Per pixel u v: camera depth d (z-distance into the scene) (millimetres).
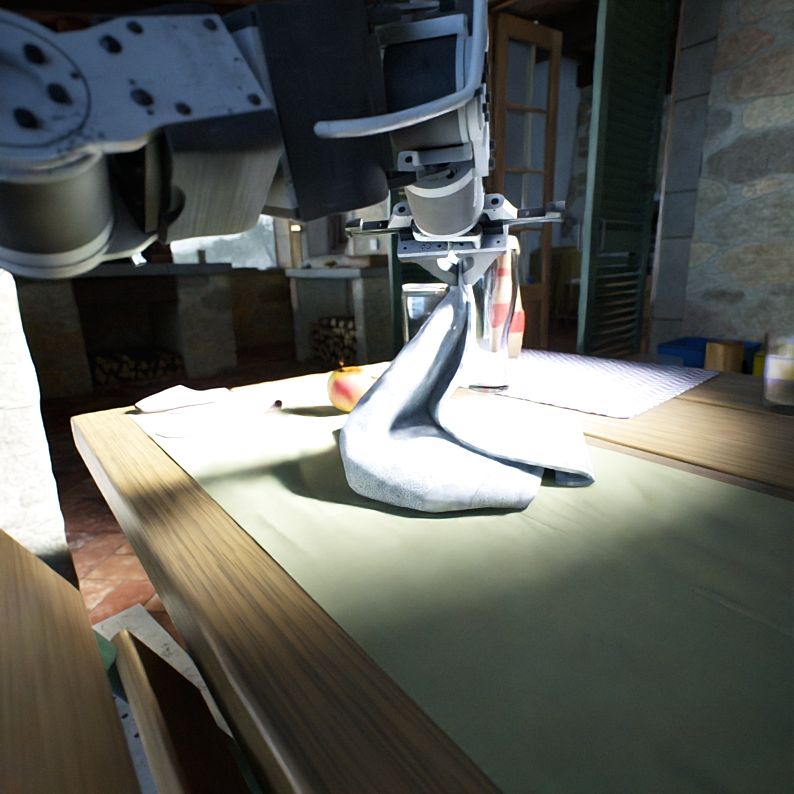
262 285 6050
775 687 234
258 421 645
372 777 199
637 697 230
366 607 294
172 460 529
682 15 2545
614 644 261
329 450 538
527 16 3608
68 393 4014
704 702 228
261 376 4569
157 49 200
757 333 2513
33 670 187
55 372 3937
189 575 331
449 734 215
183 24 209
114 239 245
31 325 3799
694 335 2731
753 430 565
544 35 3717
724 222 2534
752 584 304
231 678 251
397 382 464
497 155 3671
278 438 580
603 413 629
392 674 246
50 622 232
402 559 339
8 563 243
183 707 298
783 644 259
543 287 4223
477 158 341
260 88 216
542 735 213
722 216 2538
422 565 332
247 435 594
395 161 3329
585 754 205
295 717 226
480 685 238
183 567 340
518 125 3851
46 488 940
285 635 275
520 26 3575
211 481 471
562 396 711
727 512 387
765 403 661
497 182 3718
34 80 181
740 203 2476
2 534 266
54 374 3934
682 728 216
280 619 287
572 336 6275
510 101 3759
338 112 252
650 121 2524
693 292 2701
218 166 216
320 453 530
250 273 5919
